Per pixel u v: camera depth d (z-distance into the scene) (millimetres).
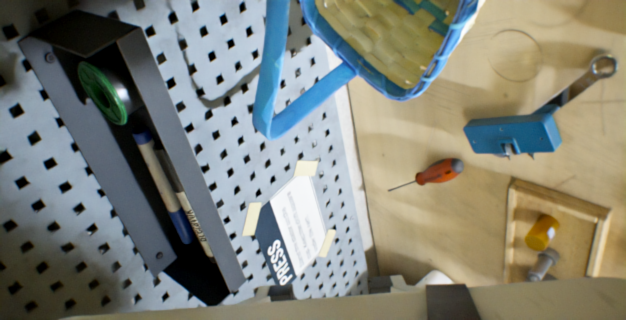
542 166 571
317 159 721
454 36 400
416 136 677
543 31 482
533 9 476
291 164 642
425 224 773
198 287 516
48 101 408
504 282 696
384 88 497
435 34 525
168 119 386
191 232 516
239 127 560
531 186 588
